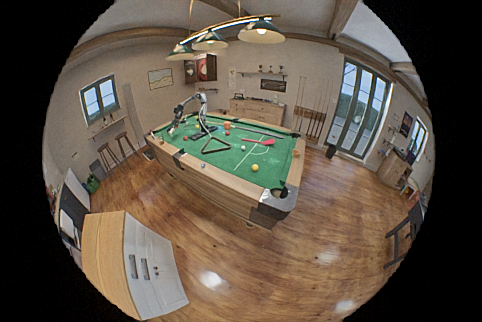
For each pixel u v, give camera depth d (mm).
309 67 1689
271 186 715
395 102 695
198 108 3903
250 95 2743
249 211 772
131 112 1898
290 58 1776
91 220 280
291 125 2521
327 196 1426
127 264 230
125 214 468
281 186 712
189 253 876
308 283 528
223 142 1114
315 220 1154
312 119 2263
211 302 440
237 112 2746
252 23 424
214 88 3022
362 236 725
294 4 534
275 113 2279
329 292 318
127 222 452
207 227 1157
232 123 1552
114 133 1713
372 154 1637
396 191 965
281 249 931
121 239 316
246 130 1374
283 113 2336
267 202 578
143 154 2259
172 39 1762
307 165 2028
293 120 2440
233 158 945
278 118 2303
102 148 1184
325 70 1537
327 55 1318
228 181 700
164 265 566
